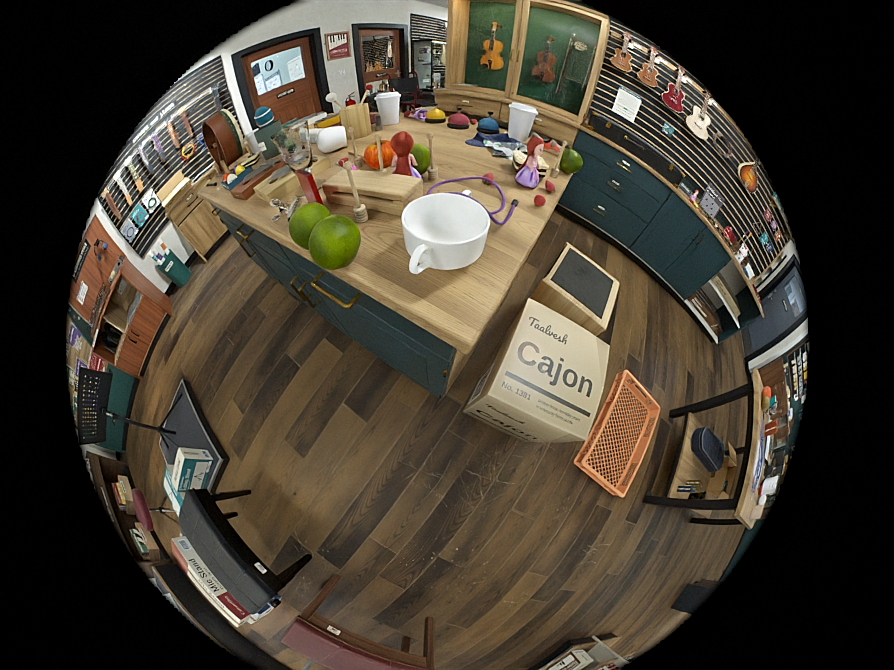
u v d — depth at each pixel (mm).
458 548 784
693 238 826
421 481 914
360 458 943
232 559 321
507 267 297
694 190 708
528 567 720
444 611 612
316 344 1146
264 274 1341
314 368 1096
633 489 835
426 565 744
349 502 858
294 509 812
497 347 932
